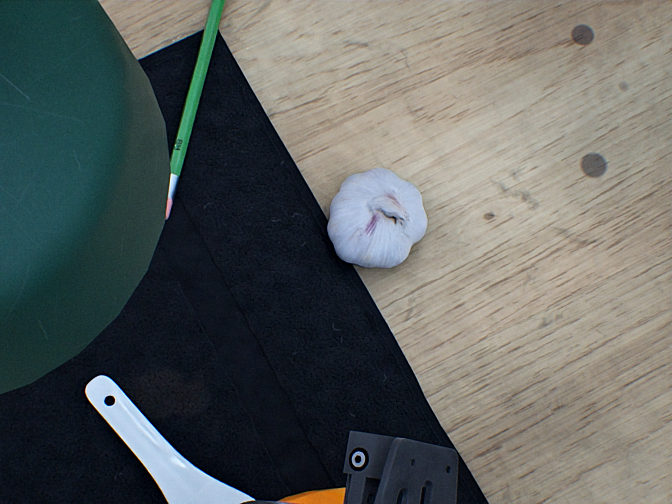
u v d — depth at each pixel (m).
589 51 0.696
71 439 0.628
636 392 0.649
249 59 0.689
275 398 0.637
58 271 0.290
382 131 0.680
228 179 0.666
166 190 0.336
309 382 0.640
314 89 0.685
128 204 0.307
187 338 0.643
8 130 0.273
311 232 0.660
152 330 0.644
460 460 0.632
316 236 0.659
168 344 0.642
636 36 0.700
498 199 0.673
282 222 0.661
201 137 0.671
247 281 0.652
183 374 0.639
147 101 0.322
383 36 0.695
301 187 0.666
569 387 0.648
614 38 0.699
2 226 0.277
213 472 0.627
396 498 0.426
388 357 0.644
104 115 0.291
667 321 0.659
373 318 0.649
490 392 0.646
